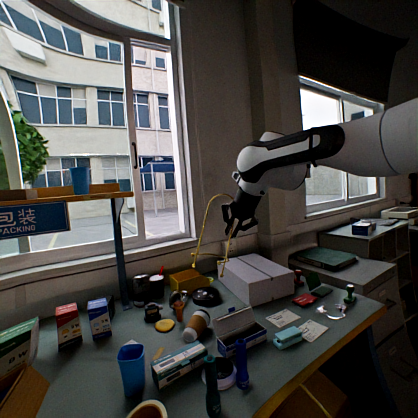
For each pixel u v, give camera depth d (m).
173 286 1.052
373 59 2.270
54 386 0.590
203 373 0.568
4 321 0.844
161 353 0.657
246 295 0.899
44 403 0.565
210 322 0.809
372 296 1.173
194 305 0.935
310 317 0.780
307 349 0.624
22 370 0.483
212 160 1.301
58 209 0.635
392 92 2.572
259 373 0.556
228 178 1.364
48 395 0.576
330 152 0.368
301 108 1.701
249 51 1.387
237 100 1.383
